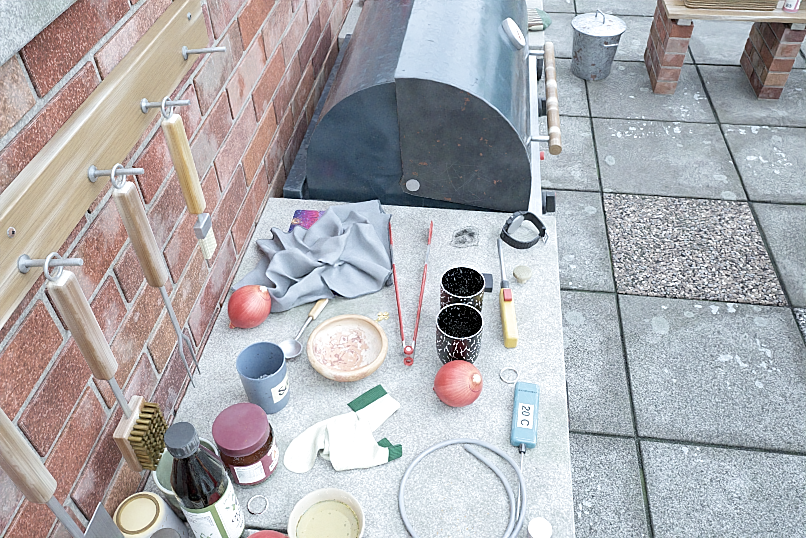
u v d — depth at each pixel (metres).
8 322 0.647
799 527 1.817
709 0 3.145
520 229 1.337
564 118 3.307
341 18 2.014
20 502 0.692
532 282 1.230
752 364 2.211
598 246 2.635
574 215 2.773
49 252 0.665
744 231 2.686
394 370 1.091
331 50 1.914
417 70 1.222
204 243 0.960
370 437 0.987
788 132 3.191
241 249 1.301
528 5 2.105
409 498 0.932
